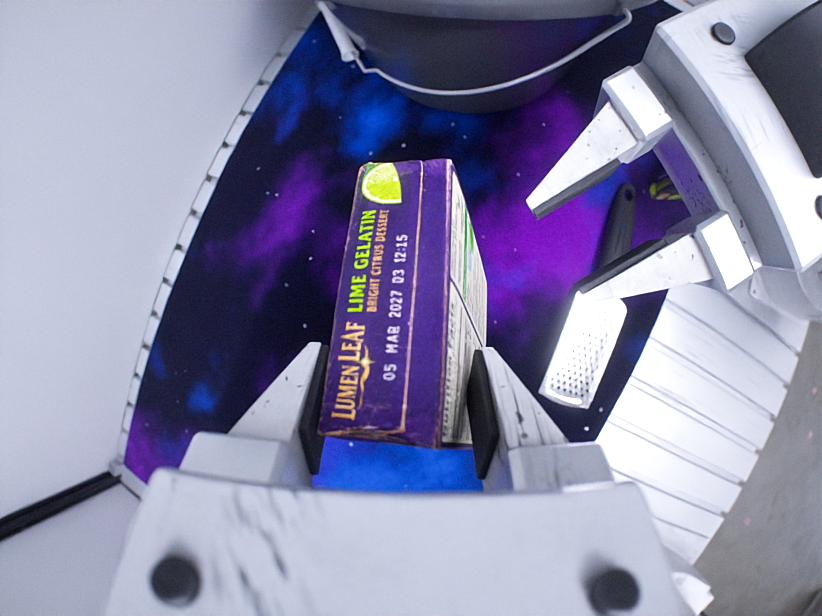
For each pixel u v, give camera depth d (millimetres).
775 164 55
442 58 247
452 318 86
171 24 253
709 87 58
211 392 431
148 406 447
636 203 366
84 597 254
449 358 82
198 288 431
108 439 436
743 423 354
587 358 370
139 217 357
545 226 380
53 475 333
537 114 378
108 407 419
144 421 449
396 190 92
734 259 74
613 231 353
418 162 93
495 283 388
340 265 408
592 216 373
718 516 359
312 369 88
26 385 270
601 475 59
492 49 224
